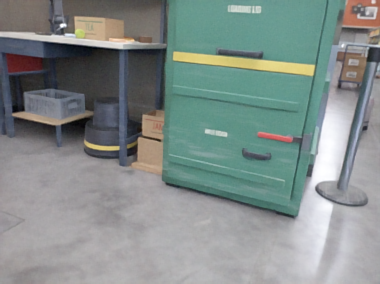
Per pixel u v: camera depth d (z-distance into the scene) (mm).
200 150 1829
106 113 2371
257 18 1527
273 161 1675
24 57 2802
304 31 1461
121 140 2226
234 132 1718
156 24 2516
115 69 2777
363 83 1883
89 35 2219
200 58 1687
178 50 1728
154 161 2276
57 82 3075
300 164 1659
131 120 2658
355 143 1978
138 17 2561
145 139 2260
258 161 1708
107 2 2636
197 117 1781
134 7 2552
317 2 1411
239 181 1783
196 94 1732
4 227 1510
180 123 1834
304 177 1669
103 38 2170
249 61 1591
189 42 1692
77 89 3001
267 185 1724
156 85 2571
